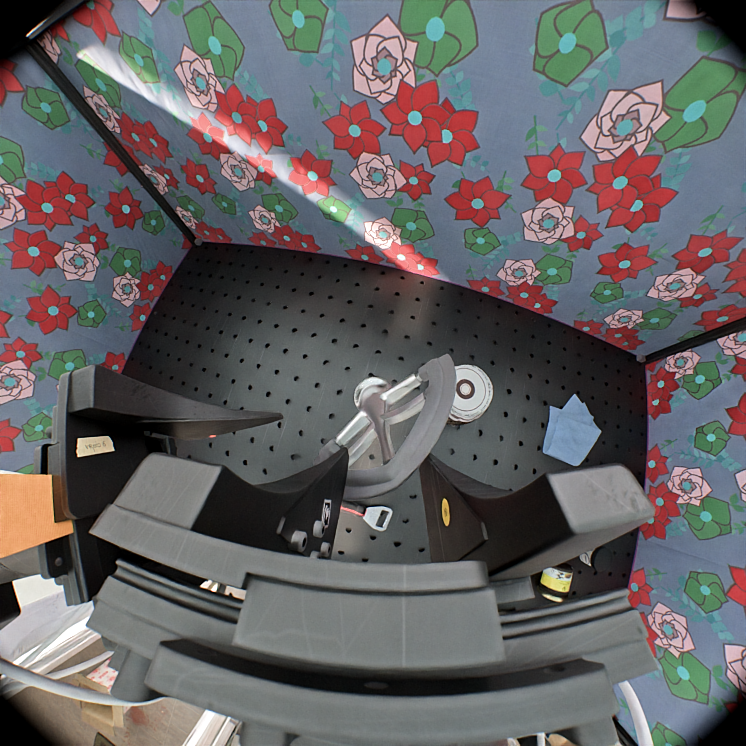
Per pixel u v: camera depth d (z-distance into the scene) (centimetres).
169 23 14.7
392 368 51.7
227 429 15.0
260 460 46.8
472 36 14.2
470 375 38.5
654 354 46.6
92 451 6.6
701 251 22.2
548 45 12.8
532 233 35.7
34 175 21.9
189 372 52.6
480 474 45.2
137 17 13.6
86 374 6.6
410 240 48.4
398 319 54.8
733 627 15.9
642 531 37.7
